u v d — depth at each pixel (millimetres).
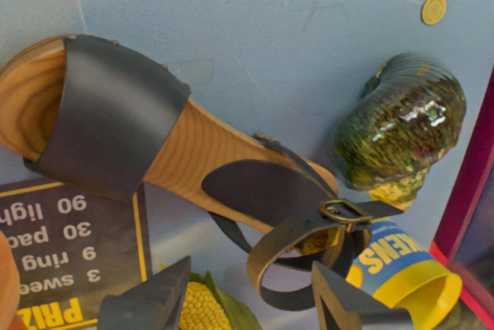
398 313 188
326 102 430
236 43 372
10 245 371
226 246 460
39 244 381
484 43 477
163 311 199
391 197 407
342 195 490
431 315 463
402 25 425
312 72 410
